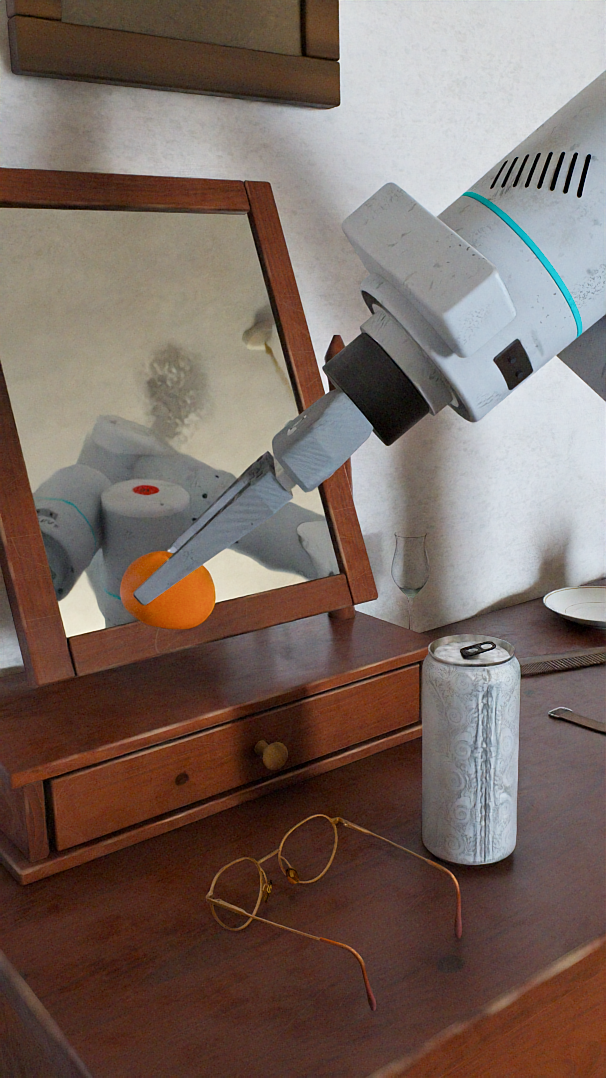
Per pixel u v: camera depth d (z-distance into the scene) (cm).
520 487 125.4
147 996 57.8
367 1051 53.2
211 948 61.9
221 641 91.4
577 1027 66.6
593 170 49.3
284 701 79.9
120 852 72.9
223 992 58.0
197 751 75.9
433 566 118.5
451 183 109.9
